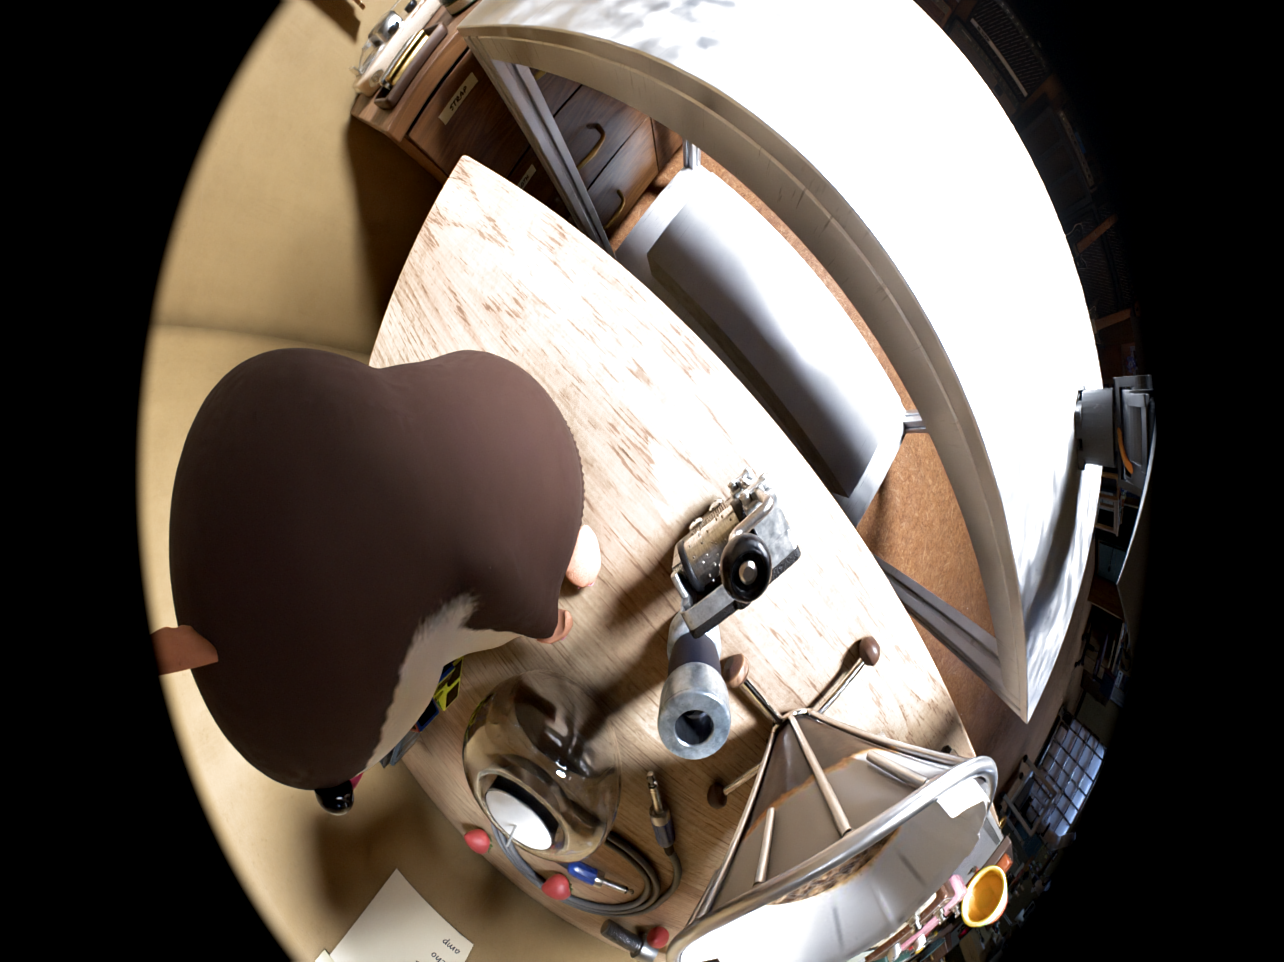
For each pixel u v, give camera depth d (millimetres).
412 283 152
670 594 136
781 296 597
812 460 683
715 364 127
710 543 93
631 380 133
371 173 331
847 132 92
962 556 738
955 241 83
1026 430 78
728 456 128
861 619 122
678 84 114
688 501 132
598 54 121
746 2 89
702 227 613
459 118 238
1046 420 69
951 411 109
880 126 86
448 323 147
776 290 598
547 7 108
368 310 535
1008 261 70
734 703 135
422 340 151
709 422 129
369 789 144
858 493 686
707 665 94
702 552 93
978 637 196
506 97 240
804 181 110
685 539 124
